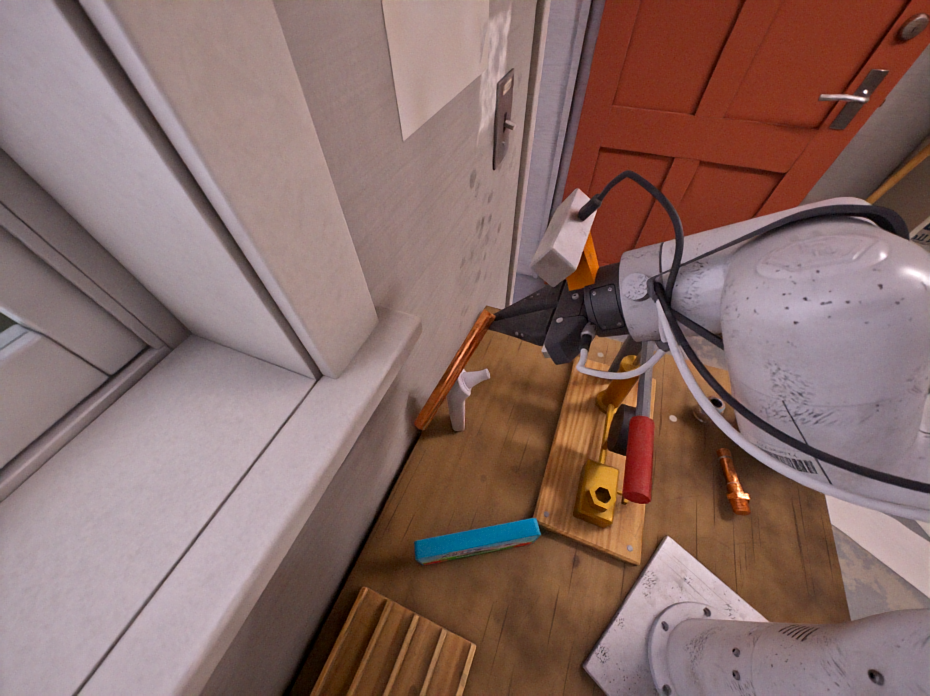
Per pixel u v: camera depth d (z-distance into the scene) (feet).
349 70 0.721
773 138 3.871
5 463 0.759
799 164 3.953
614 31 3.703
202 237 0.583
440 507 1.618
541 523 1.520
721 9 3.345
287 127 0.568
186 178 0.499
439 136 1.161
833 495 0.500
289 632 1.194
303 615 1.256
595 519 1.438
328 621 1.372
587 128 4.469
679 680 1.150
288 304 0.693
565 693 1.236
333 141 0.736
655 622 1.308
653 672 1.220
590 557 1.485
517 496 1.641
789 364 0.506
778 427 0.598
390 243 1.069
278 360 0.917
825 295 0.444
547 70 4.289
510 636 1.333
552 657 1.294
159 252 0.690
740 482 1.658
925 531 4.041
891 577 3.791
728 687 0.929
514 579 1.443
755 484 1.651
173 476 0.773
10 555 0.686
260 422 0.849
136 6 0.364
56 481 0.772
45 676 0.577
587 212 0.839
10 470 0.762
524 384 2.012
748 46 3.429
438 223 1.357
